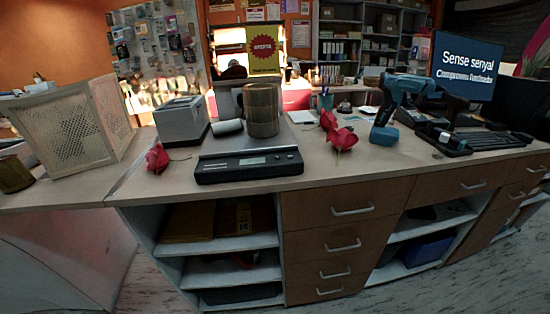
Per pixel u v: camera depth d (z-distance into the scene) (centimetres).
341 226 65.5
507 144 64.2
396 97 59.2
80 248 85.6
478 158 58.4
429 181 60.1
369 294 108.5
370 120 88.4
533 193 94.3
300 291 90.1
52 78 282.2
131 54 265.1
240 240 71.4
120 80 273.5
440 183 61.6
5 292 69.5
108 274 102.7
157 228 72.4
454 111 72.7
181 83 288.8
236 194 51.9
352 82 202.2
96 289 89.5
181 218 77.3
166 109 64.6
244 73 83.4
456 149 63.0
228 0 280.4
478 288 97.4
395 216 67.3
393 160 59.3
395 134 64.1
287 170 52.9
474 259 115.1
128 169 60.4
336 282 90.1
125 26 227.6
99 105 56.0
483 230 93.4
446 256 107.6
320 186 54.3
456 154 58.7
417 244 100.3
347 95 230.0
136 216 60.2
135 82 284.8
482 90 82.0
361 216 64.1
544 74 80.8
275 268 89.2
